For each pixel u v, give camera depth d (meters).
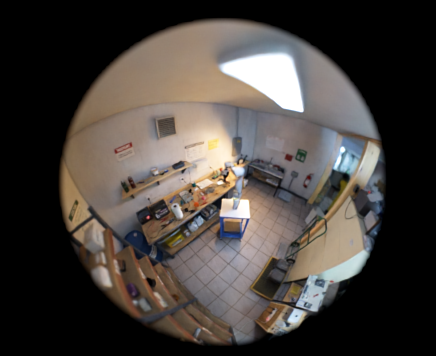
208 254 1.687
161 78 0.323
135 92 0.365
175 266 1.403
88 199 0.563
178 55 0.166
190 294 0.945
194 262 1.527
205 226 2.037
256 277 1.276
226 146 2.348
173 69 0.265
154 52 0.103
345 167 3.126
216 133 1.947
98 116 0.352
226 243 1.897
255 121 2.847
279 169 2.968
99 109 0.263
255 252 1.701
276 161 3.075
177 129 1.331
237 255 1.674
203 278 1.283
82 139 0.338
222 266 1.493
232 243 1.894
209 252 1.723
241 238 1.849
